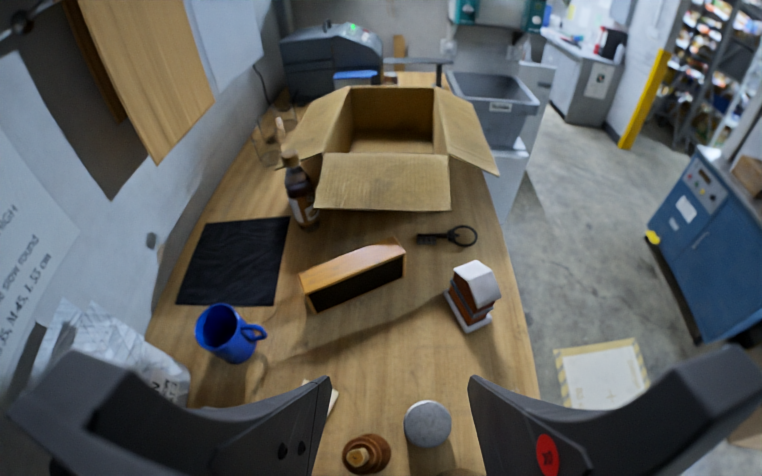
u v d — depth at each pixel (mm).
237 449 52
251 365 439
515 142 1325
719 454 653
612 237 1640
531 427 63
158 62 362
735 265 838
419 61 1022
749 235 755
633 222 1718
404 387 414
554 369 1157
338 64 948
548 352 1215
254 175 777
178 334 472
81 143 322
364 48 901
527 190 1958
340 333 477
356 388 416
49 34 210
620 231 1670
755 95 690
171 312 502
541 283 1465
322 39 877
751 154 933
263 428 65
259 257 587
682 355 1061
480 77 1382
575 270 1501
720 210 947
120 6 252
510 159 1338
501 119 1223
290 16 1184
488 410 96
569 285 1441
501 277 532
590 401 1029
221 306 433
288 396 90
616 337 1209
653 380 1020
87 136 332
